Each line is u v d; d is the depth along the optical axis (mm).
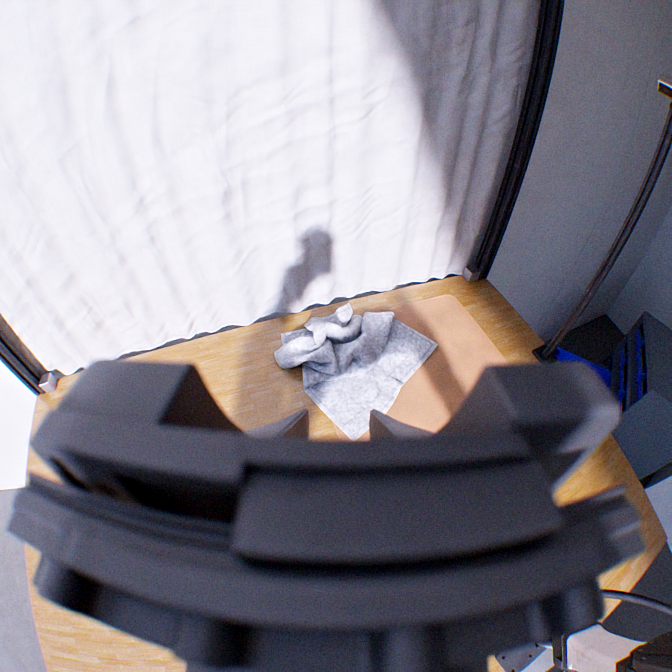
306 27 352
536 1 340
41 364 611
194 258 614
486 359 733
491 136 617
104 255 509
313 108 469
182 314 701
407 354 731
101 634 288
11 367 511
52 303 523
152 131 397
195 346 742
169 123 405
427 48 421
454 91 508
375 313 797
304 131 502
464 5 355
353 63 420
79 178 386
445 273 930
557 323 1728
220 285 690
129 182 442
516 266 1097
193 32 297
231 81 393
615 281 1680
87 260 501
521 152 616
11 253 393
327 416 634
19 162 305
